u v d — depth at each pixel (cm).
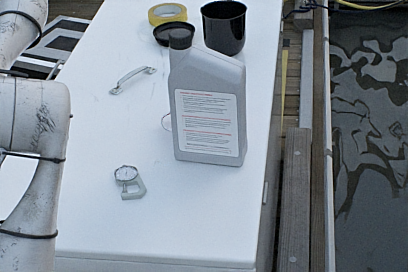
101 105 148.8
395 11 387.0
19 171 130.5
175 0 194.1
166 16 185.4
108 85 156.0
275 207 192.2
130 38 175.5
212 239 111.4
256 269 112.0
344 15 393.1
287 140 224.5
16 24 85.2
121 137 137.9
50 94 78.3
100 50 171.0
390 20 390.6
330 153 236.9
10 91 76.7
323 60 289.8
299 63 281.4
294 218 192.4
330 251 194.6
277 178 200.6
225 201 119.2
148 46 171.1
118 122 142.7
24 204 80.1
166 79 156.5
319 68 277.6
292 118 247.6
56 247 112.4
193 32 170.2
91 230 115.2
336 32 400.1
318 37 300.6
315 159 226.9
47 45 260.4
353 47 404.1
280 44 186.3
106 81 157.6
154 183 124.7
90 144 136.6
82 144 136.8
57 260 113.6
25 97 77.0
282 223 191.0
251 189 121.5
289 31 306.6
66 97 79.5
